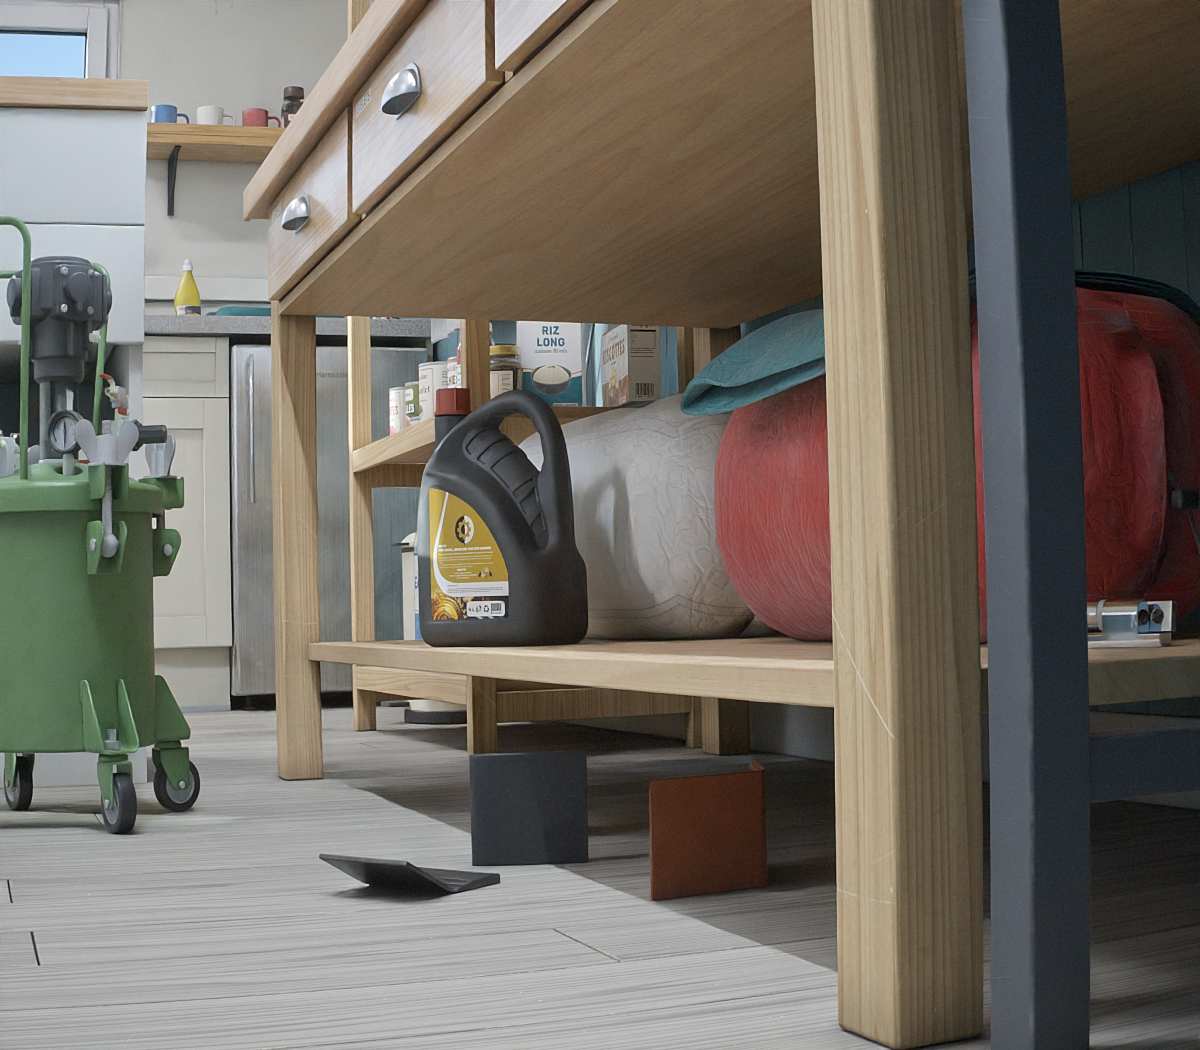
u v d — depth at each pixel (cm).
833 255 98.1
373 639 369.5
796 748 278.1
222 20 516.6
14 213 247.2
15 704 196.6
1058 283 87.1
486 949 125.7
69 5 502.5
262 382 454.2
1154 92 152.8
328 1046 97.0
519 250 220.4
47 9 497.8
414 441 320.4
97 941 128.5
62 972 116.6
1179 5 128.9
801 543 161.7
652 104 157.0
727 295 257.0
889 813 92.7
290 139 230.4
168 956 123.1
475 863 167.8
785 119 162.8
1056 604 86.3
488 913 141.1
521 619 197.7
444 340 469.7
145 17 507.5
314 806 223.4
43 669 196.6
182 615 448.7
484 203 194.0
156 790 216.8
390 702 388.0
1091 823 180.6
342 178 210.2
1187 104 156.4
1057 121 87.6
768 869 160.3
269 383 454.9
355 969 118.9
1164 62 143.7
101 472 195.6
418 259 223.7
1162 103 156.3
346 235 220.0
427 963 120.8
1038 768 85.5
